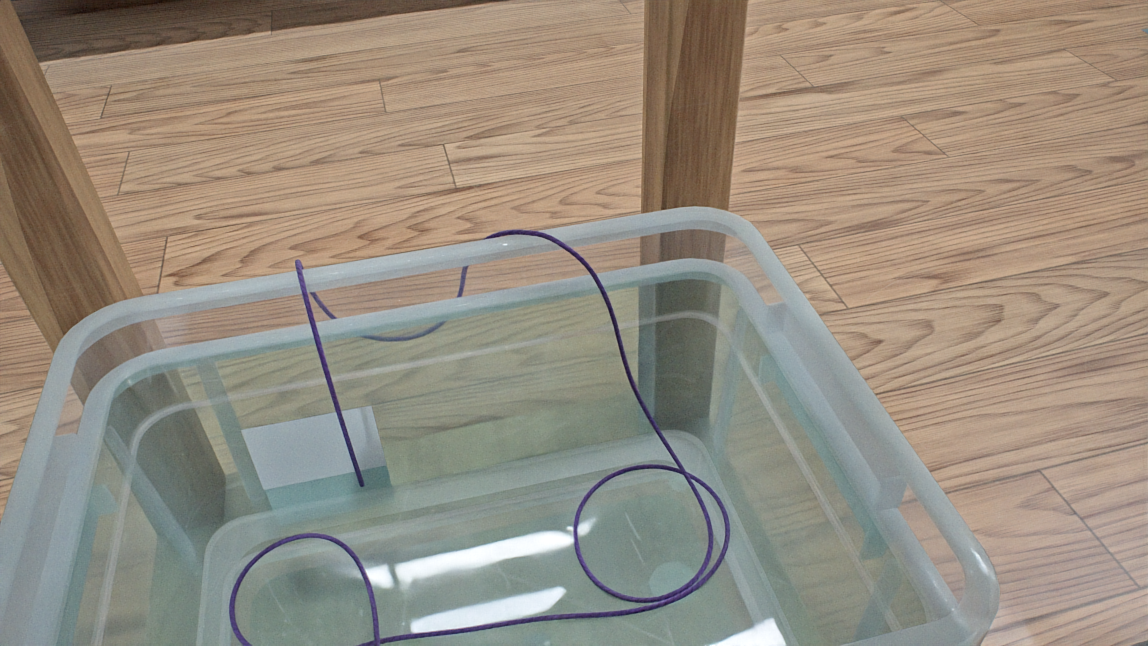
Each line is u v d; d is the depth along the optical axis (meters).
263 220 1.187
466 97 1.445
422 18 1.712
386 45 1.619
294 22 1.721
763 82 1.449
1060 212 1.135
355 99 1.454
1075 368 0.918
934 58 1.496
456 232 1.148
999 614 0.708
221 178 1.275
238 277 1.091
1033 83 1.414
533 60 1.546
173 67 1.579
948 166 1.230
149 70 1.573
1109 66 1.452
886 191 1.187
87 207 0.452
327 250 1.128
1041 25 1.587
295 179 1.265
